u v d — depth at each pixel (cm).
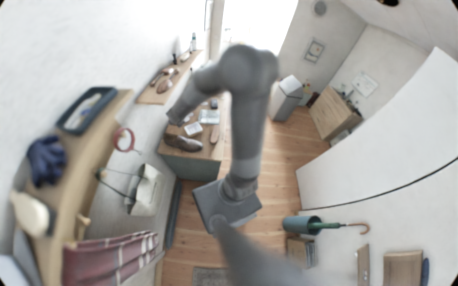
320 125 222.0
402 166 37.4
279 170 164.7
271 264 5.2
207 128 94.8
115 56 30.0
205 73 23.0
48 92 11.3
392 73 85.8
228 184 43.9
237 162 32.4
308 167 141.3
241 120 23.3
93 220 26.2
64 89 15.6
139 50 41.4
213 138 84.9
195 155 80.2
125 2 21.3
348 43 147.3
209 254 96.8
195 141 81.9
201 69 24.3
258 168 34.8
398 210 29.6
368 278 24.7
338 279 45.1
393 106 45.0
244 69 16.1
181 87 110.7
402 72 68.5
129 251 29.1
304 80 246.6
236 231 17.3
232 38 251.3
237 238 12.7
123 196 41.6
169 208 112.7
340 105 170.5
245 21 324.9
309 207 123.5
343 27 125.9
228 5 275.2
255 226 119.3
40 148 8.9
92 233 24.1
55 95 13.5
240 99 20.4
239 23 328.0
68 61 14.0
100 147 31.2
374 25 84.1
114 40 26.4
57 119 15.4
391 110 46.9
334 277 49.4
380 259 26.2
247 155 29.3
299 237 106.2
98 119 19.2
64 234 12.9
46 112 11.9
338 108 175.3
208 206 56.4
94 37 18.5
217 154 83.1
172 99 95.3
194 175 121.3
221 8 142.0
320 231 82.1
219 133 93.7
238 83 18.2
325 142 215.6
